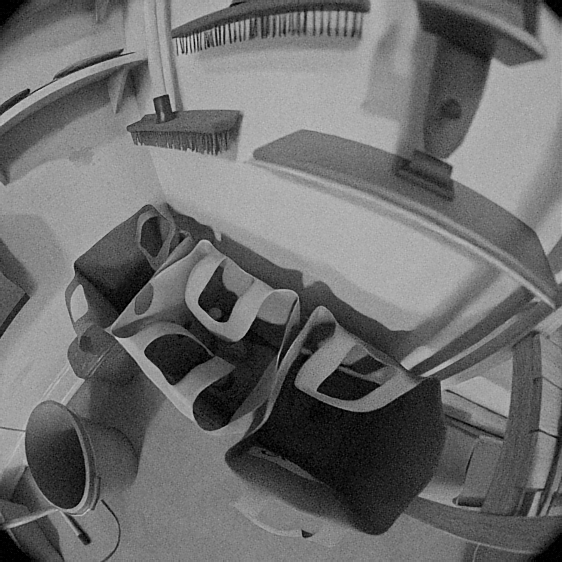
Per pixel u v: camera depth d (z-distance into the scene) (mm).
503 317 248
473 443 315
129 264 558
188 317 543
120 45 233
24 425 281
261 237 488
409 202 152
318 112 234
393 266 336
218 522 329
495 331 273
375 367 408
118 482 289
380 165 187
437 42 76
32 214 275
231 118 267
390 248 317
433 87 105
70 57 156
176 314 480
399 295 368
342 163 183
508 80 79
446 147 130
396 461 283
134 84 334
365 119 210
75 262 391
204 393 561
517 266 116
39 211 290
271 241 477
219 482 407
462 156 171
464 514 90
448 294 300
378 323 457
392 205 164
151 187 562
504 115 109
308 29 153
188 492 376
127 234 516
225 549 272
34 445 202
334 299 491
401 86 160
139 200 546
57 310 412
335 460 452
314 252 424
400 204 157
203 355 634
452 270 271
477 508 197
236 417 290
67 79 142
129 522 267
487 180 167
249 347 656
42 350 377
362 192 174
